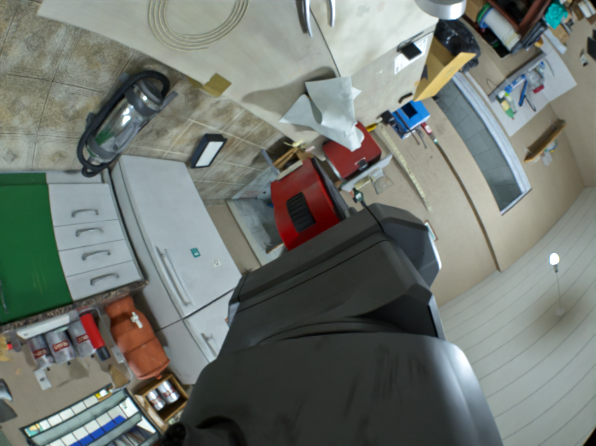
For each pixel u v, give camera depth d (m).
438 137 1.917
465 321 1.589
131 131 0.846
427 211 2.146
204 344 1.000
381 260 0.069
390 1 0.273
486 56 1.181
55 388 0.520
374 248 0.078
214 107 1.395
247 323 0.085
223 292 1.332
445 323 1.802
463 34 0.269
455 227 2.026
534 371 0.543
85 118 0.786
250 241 3.073
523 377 0.591
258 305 0.094
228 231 2.845
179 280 1.051
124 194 1.157
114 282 0.919
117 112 0.740
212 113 1.441
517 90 1.363
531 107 1.277
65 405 0.504
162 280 1.081
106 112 0.728
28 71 0.329
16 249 0.490
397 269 0.061
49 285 0.595
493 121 1.621
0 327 0.265
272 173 3.299
